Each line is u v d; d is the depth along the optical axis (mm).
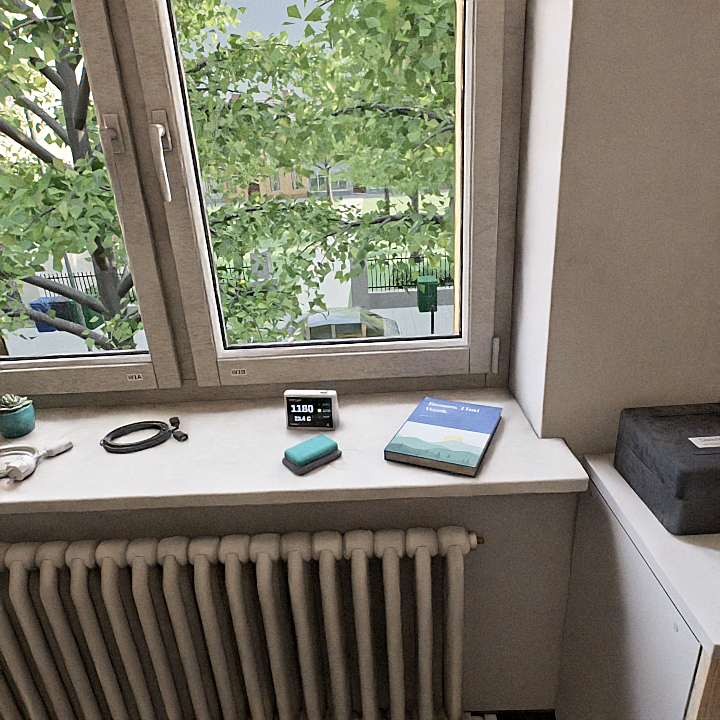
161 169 1016
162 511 1113
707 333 947
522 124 1046
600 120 823
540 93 928
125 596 1071
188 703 1194
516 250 1137
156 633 1052
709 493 771
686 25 774
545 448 994
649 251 896
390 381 1255
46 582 1016
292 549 1006
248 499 929
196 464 1016
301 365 1220
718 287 916
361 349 1212
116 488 957
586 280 916
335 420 1101
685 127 824
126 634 1054
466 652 1248
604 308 934
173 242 1121
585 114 820
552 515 1099
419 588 993
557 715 1276
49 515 1122
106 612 1095
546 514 1098
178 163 1063
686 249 893
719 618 664
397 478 933
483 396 1212
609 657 949
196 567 1009
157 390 1275
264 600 1006
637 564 823
